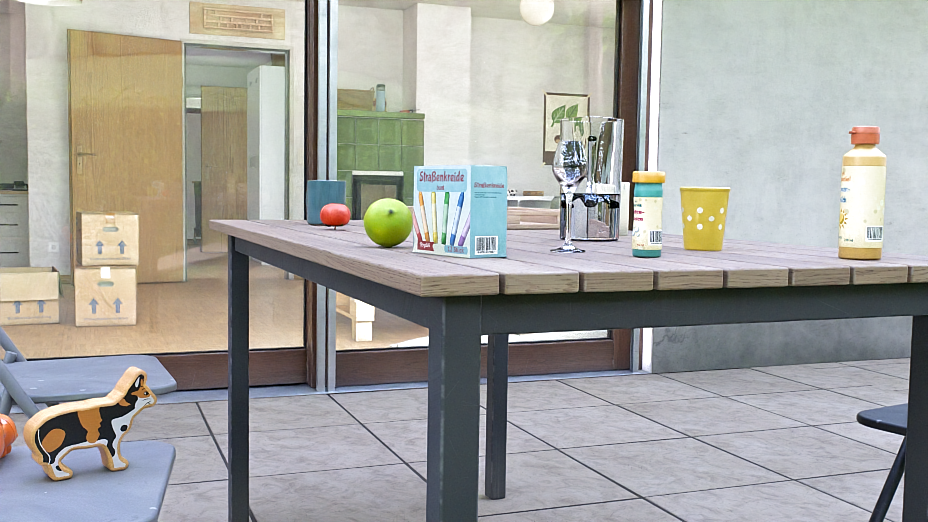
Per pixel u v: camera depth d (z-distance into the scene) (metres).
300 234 1.652
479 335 0.987
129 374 1.243
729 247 1.474
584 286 0.987
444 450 0.981
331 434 3.205
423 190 1.213
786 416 3.574
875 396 3.951
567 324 1.036
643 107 4.275
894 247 4.830
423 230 1.215
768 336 4.590
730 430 3.346
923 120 4.835
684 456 3.009
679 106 4.316
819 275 1.099
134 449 1.331
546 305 1.024
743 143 4.455
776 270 1.076
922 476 1.254
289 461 2.884
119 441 1.227
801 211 4.604
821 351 4.713
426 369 4.074
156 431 3.208
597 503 2.547
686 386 4.097
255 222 2.165
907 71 4.774
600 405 3.712
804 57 4.542
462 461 0.990
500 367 2.533
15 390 1.625
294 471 2.784
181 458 2.899
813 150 4.603
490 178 1.148
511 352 4.211
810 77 4.564
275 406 3.599
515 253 1.245
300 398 3.742
